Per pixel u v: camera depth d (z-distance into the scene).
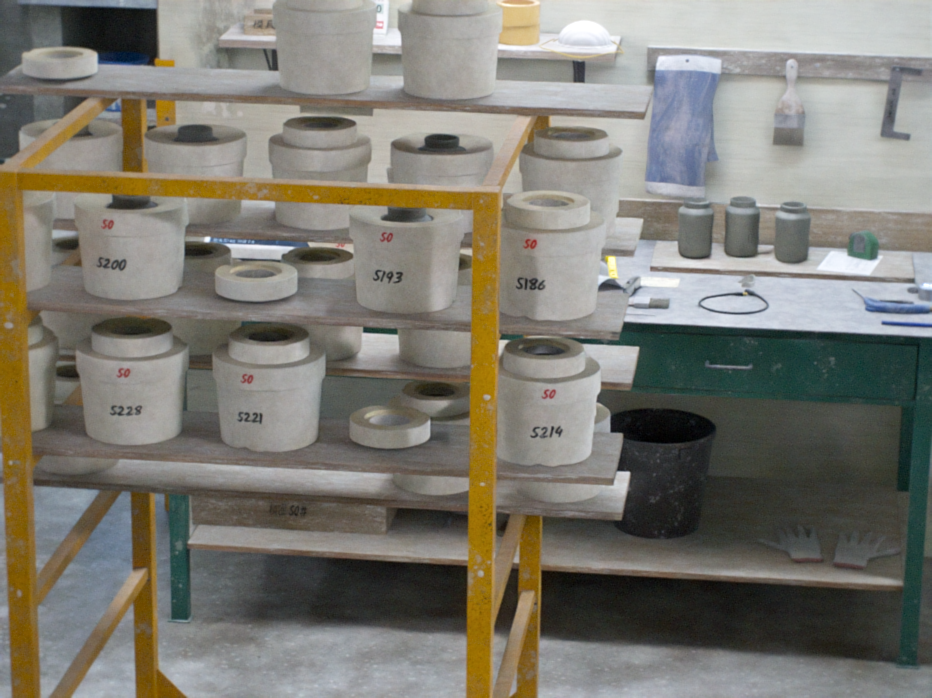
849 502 6.598
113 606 5.052
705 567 6.173
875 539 6.359
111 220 4.285
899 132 6.451
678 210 6.600
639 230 4.811
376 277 4.273
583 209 4.243
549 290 4.235
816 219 6.563
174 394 4.412
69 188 4.193
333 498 4.891
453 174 4.717
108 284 4.332
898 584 6.090
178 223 4.334
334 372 4.821
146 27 10.643
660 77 6.466
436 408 4.867
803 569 6.169
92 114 4.664
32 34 10.044
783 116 6.490
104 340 4.374
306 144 4.751
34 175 4.194
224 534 6.331
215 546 6.269
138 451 4.372
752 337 5.963
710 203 6.586
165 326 4.434
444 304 4.306
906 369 5.938
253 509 6.361
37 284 4.384
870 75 6.456
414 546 6.274
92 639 4.902
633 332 5.993
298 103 4.686
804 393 5.983
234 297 4.316
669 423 6.488
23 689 4.449
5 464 4.336
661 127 6.498
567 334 4.220
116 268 4.317
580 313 4.269
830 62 6.459
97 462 4.986
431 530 6.375
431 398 4.875
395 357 4.882
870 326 5.941
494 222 4.117
